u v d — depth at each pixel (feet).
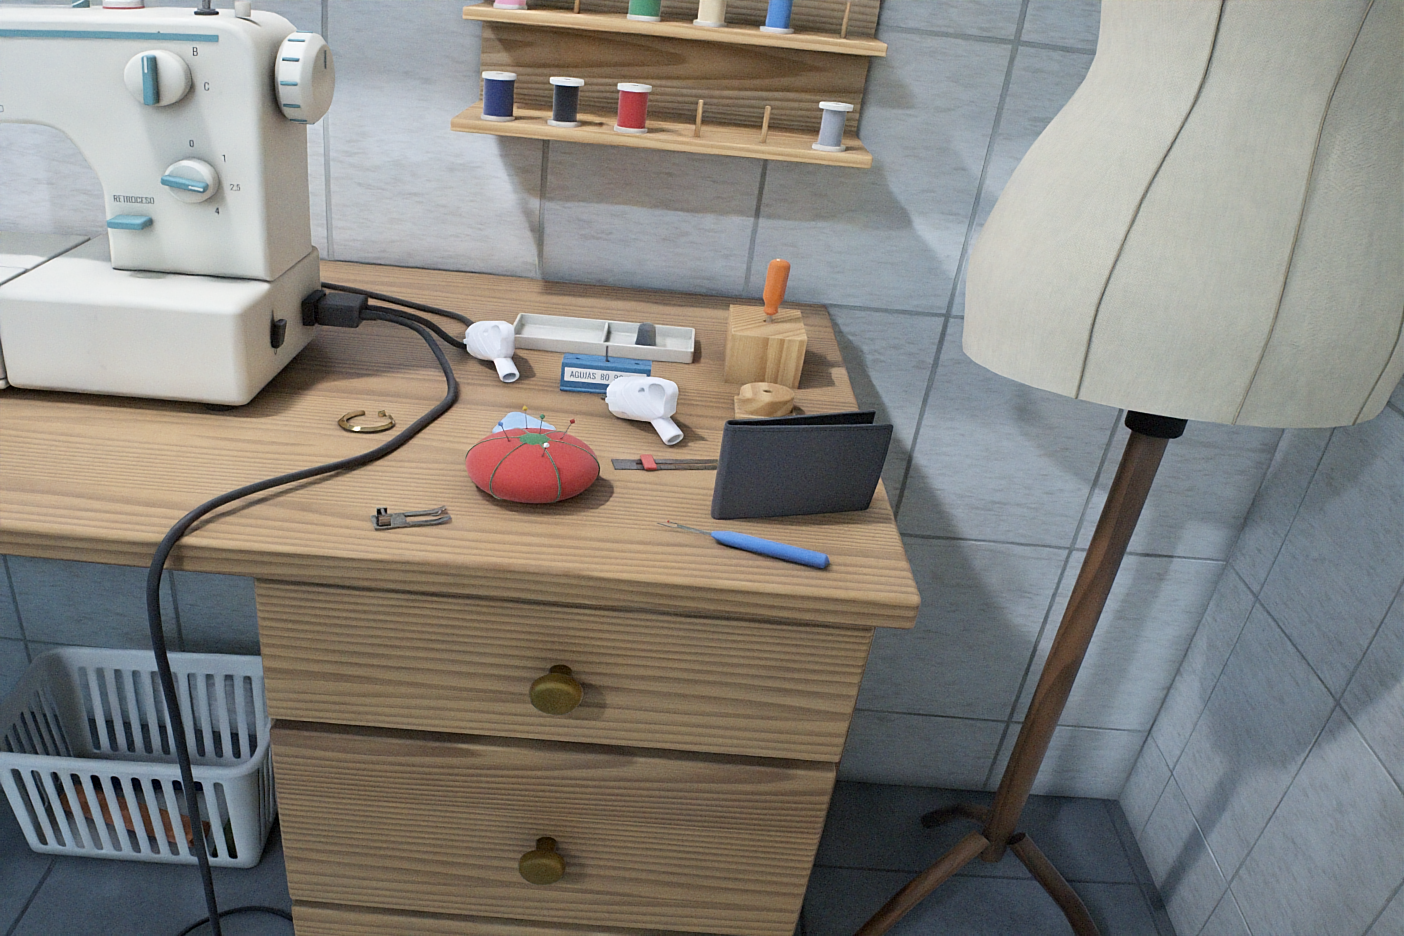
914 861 4.594
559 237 3.739
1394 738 3.195
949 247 3.728
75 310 2.426
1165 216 2.491
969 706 4.769
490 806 2.495
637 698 2.321
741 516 2.317
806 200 3.656
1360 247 2.475
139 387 2.521
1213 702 4.320
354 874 2.627
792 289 3.815
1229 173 2.426
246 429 2.507
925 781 5.002
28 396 2.569
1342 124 2.360
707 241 3.735
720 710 2.333
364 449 2.466
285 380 2.785
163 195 2.484
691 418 2.792
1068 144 2.607
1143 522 4.270
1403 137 2.409
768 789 2.449
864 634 2.221
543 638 2.245
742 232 3.716
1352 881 3.264
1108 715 4.779
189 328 2.443
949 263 3.756
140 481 2.243
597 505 2.319
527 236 3.740
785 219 3.690
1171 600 4.457
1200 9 2.300
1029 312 2.704
